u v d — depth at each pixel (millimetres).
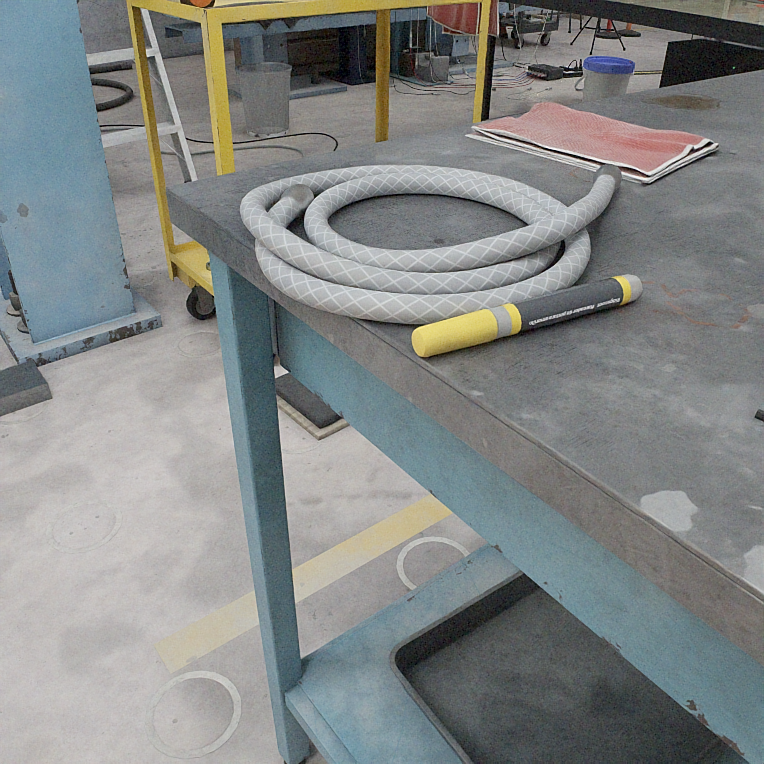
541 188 561
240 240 472
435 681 902
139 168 3247
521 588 1000
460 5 1909
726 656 344
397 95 4495
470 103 4354
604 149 625
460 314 371
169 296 2219
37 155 1684
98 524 1417
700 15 2214
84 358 1920
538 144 628
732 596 246
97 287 1936
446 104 4320
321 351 581
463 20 1916
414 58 4878
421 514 1459
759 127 741
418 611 997
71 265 1863
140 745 1046
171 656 1174
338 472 1561
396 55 4939
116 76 4931
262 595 797
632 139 636
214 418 1712
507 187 523
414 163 607
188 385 1823
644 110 784
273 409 659
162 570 1326
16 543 1370
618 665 923
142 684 1130
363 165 600
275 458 690
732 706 352
